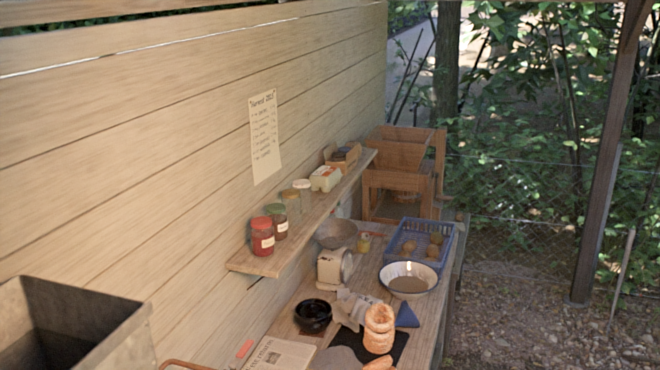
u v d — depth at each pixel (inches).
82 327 33.88
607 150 121.40
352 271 92.60
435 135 125.64
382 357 68.34
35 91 34.34
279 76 71.64
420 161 109.42
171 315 52.85
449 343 120.43
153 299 49.61
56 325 34.78
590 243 130.89
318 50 85.19
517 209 163.03
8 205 33.31
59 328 34.79
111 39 40.39
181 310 54.54
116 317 32.31
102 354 27.29
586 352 121.03
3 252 33.32
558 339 125.58
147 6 45.06
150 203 47.48
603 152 121.86
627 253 115.83
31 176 34.77
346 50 99.91
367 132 122.95
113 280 43.85
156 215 48.54
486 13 138.23
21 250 34.62
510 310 136.63
